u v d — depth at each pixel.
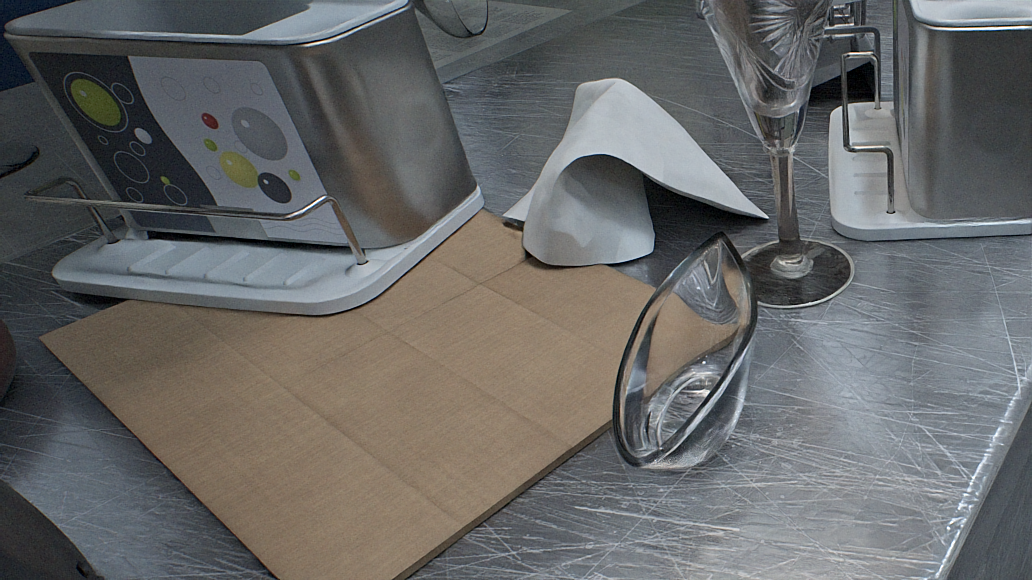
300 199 0.452
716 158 0.596
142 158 0.454
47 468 0.355
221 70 0.411
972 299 0.449
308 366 0.401
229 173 0.450
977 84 0.446
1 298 0.460
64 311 0.449
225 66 0.409
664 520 0.328
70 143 0.629
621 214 0.482
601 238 0.471
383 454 0.353
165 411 0.376
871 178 0.552
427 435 0.362
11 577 0.254
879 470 0.349
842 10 0.719
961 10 0.477
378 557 0.309
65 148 0.623
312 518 0.325
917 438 0.364
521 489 0.339
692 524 0.326
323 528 0.321
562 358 0.404
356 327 0.427
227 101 0.421
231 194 0.459
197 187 0.460
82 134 0.452
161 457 0.353
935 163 0.475
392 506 0.329
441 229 0.491
